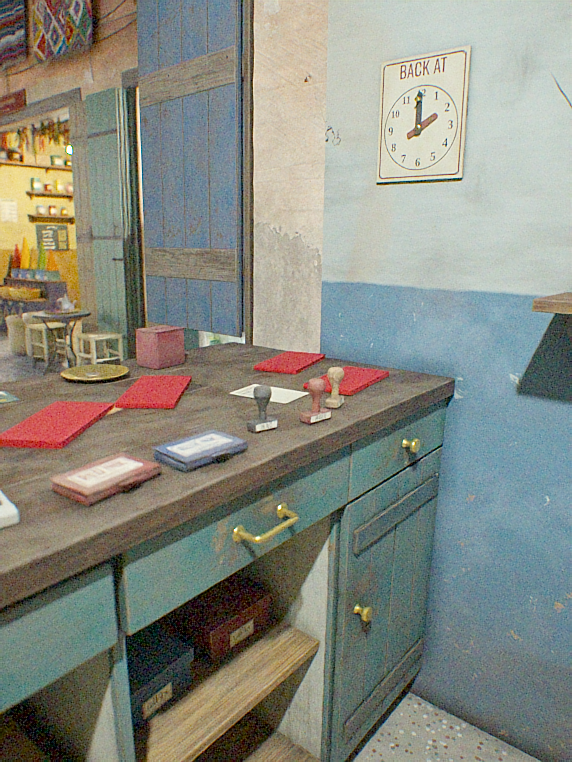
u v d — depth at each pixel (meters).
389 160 1.210
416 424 1.123
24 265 7.062
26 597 0.521
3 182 7.060
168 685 0.887
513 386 1.138
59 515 0.577
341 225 1.328
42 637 0.533
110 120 4.414
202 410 0.951
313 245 1.399
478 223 1.124
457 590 1.303
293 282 1.460
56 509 0.590
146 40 1.679
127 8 4.272
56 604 0.540
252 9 1.397
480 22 1.049
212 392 1.066
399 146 1.190
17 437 0.776
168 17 1.596
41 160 7.219
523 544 1.182
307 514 0.864
